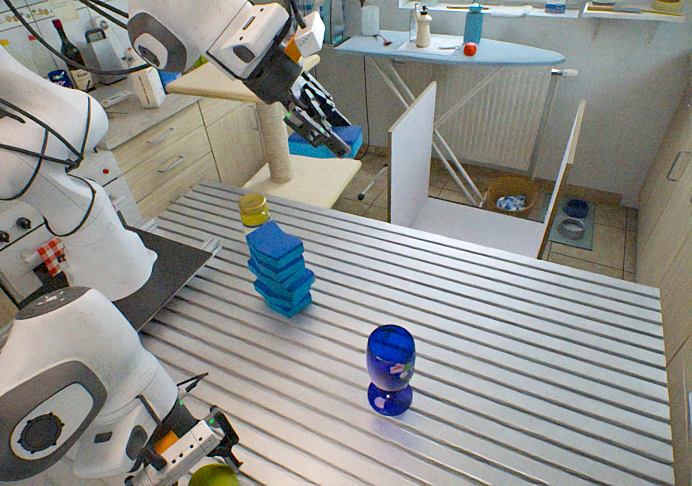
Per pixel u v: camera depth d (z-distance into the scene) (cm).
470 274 92.8
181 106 178.1
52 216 75.2
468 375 73.6
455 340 79.3
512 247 187.8
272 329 84.3
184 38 52.6
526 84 217.8
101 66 193.0
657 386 69.3
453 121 249.4
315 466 63.9
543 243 147.7
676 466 97.8
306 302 87.5
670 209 163.2
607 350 75.3
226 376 76.9
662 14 169.5
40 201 71.0
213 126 202.9
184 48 53.9
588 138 226.8
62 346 40.5
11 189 64.7
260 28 47.3
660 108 202.7
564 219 226.1
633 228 223.6
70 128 71.3
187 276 92.3
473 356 76.9
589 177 238.7
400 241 101.6
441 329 81.6
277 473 63.5
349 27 255.2
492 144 245.7
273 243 79.5
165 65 56.6
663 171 190.4
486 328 80.9
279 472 63.6
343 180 157.2
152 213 184.7
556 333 78.7
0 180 63.0
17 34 170.6
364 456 65.6
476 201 251.5
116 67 198.2
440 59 189.3
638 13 172.6
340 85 282.3
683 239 139.1
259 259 80.2
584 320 80.4
